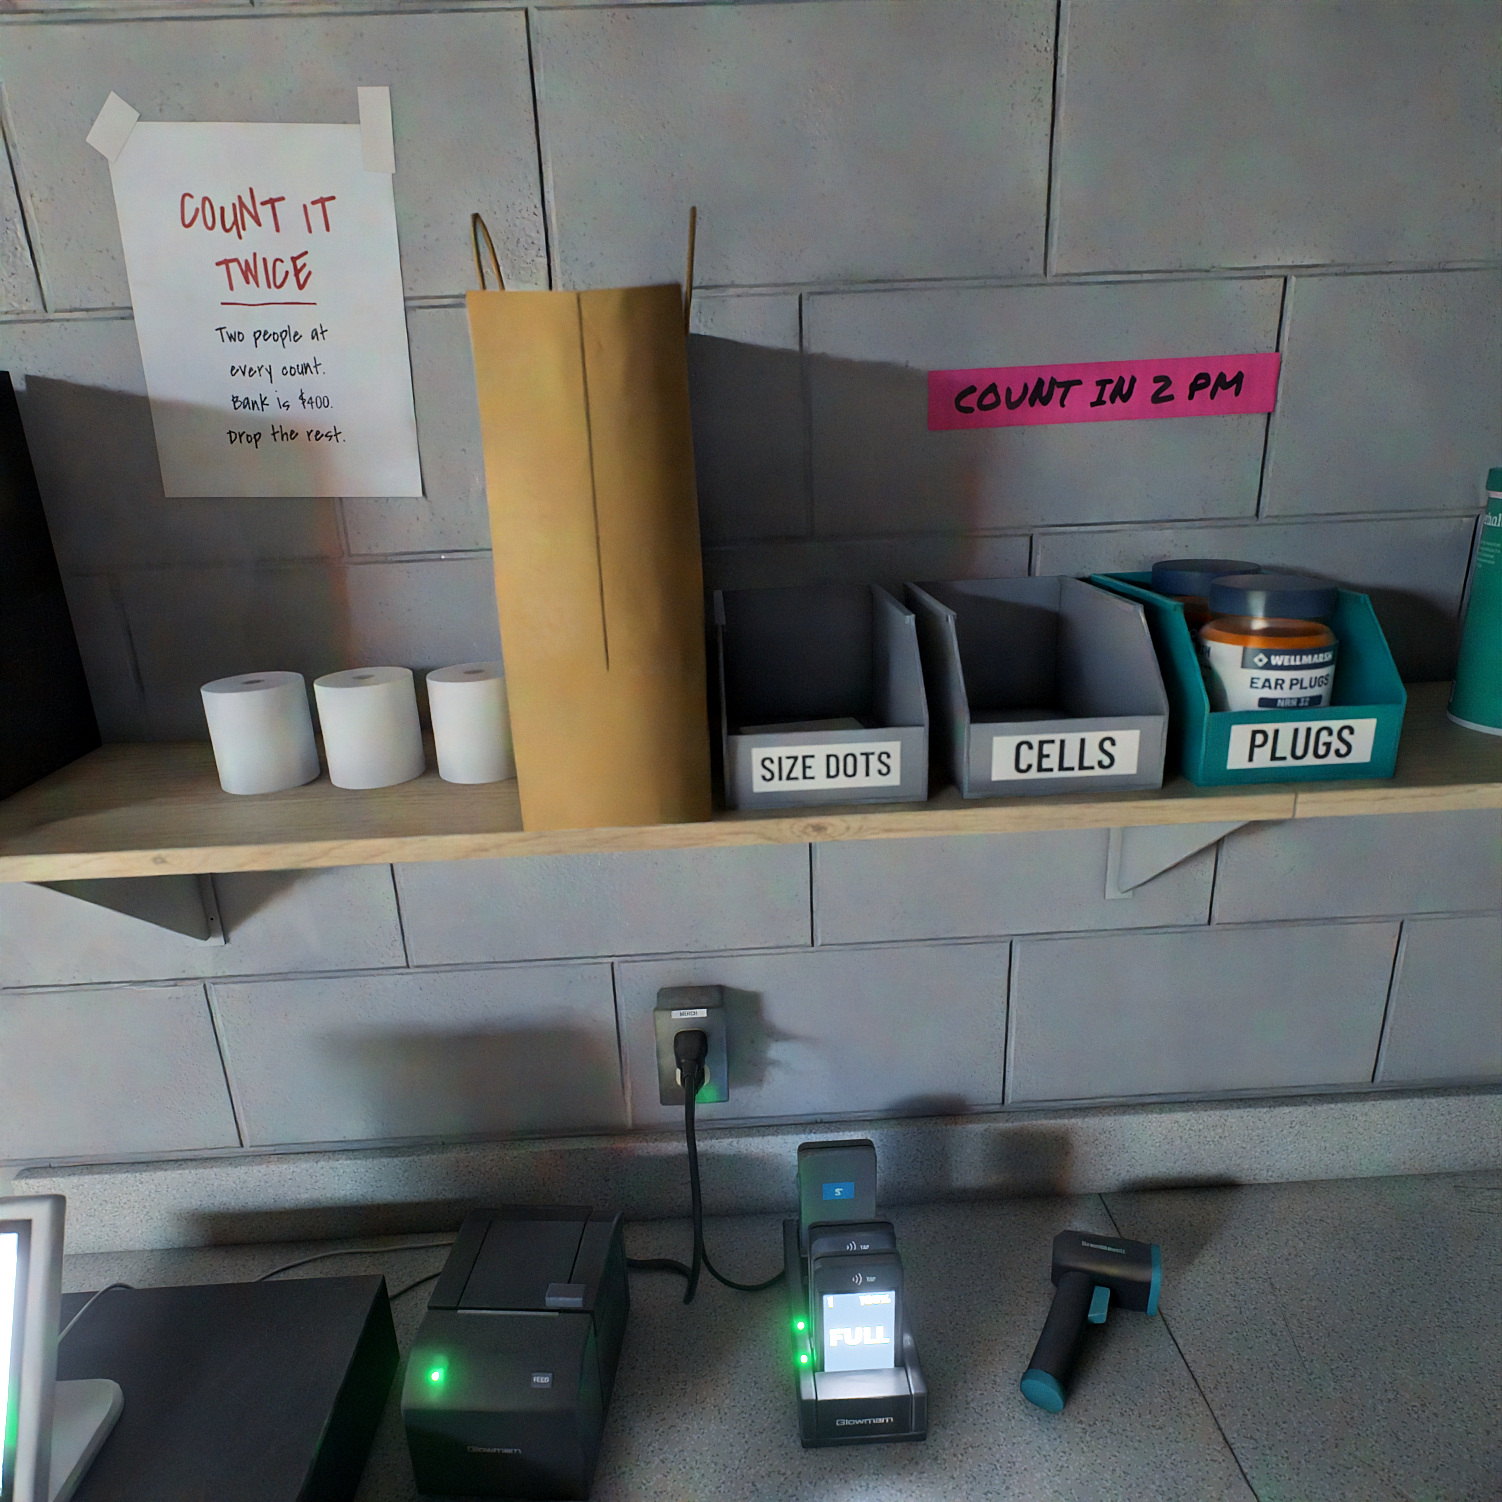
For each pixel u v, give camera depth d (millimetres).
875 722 866
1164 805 676
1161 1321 933
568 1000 1013
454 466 849
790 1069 1049
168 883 901
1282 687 690
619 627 639
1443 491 889
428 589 880
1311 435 869
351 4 745
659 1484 805
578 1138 1059
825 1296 811
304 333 810
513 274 805
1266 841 989
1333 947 1029
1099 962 1024
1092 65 776
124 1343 829
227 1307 860
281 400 827
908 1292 975
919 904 995
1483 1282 961
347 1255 1047
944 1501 784
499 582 615
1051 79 778
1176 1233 1033
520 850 668
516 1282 842
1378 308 839
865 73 771
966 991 1028
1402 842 995
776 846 969
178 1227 1056
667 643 636
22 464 814
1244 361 847
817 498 869
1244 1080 1076
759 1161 1060
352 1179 1046
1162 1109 1068
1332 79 785
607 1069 1040
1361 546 901
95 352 811
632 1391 885
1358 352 849
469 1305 822
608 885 975
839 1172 938
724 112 776
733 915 991
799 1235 979
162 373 816
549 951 995
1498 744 759
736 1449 831
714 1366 906
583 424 602
